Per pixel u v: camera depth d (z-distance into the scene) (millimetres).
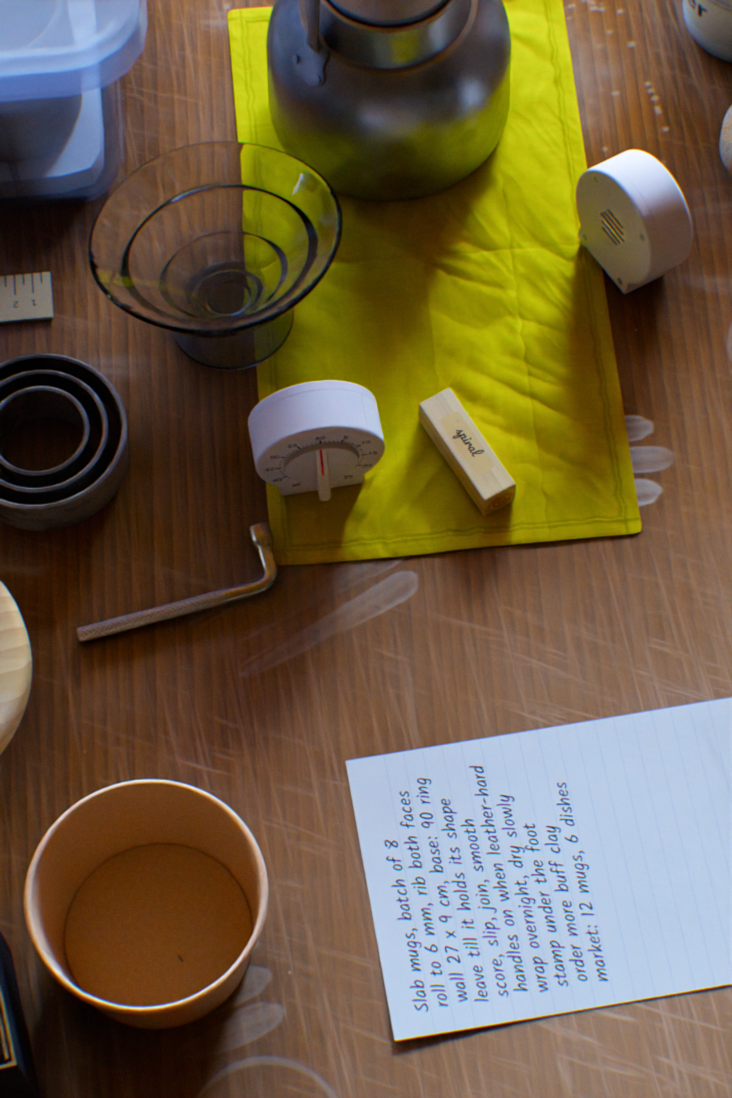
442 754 1275
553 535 1326
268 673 1295
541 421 1355
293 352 1374
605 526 1328
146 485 1342
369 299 1388
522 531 1327
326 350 1375
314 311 1385
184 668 1297
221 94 1448
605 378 1366
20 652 1235
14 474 1322
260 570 1320
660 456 1347
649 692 1289
